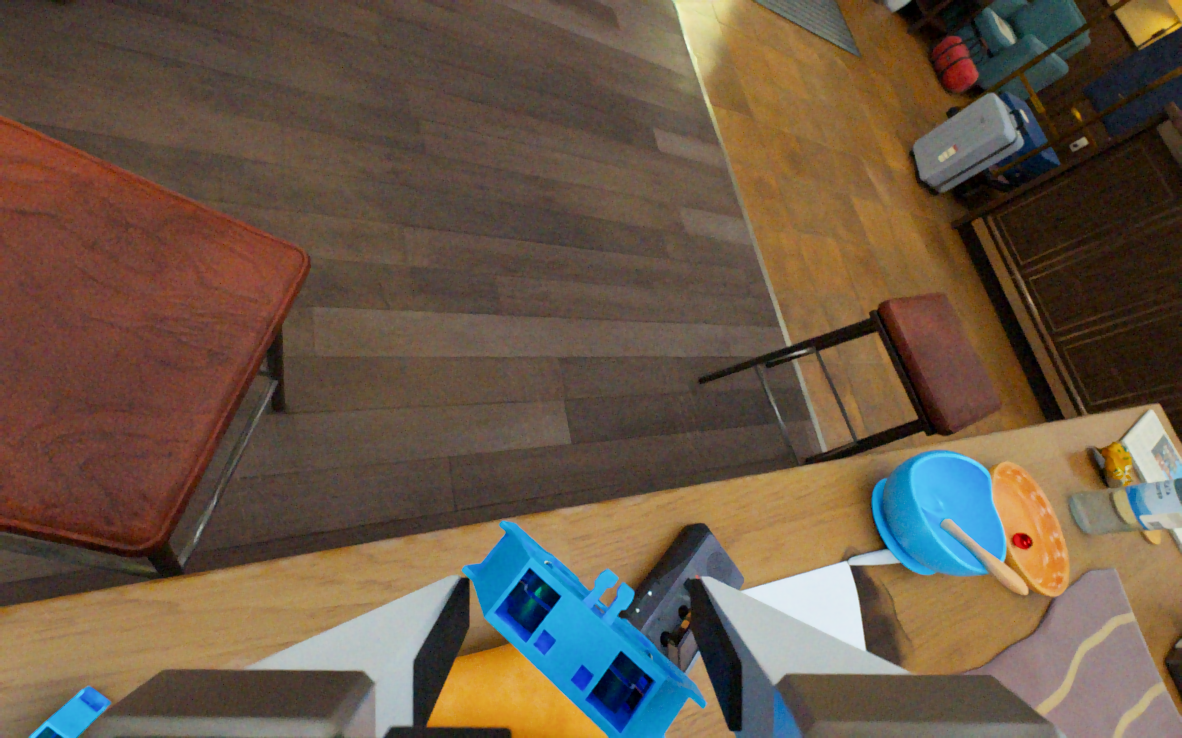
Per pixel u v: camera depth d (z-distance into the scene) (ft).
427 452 4.234
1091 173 10.101
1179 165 9.184
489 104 5.962
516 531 0.368
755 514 1.598
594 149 6.607
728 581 1.358
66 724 0.702
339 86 5.041
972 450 2.417
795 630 0.289
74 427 1.556
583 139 6.569
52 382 1.569
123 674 0.815
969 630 1.928
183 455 1.670
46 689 0.770
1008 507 2.332
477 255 5.154
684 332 6.250
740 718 0.278
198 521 2.758
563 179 6.137
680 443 5.608
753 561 1.529
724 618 0.314
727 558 1.383
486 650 1.021
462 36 6.132
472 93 5.890
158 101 4.147
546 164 6.083
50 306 1.621
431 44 5.840
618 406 5.367
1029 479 2.408
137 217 1.829
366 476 3.943
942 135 11.584
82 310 1.660
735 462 5.916
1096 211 10.041
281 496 3.627
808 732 0.191
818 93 10.802
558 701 0.937
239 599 0.917
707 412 5.973
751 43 10.032
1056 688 2.062
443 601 0.339
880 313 4.511
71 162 1.793
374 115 5.125
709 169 7.762
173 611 0.869
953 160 11.167
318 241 4.397
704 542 1.364
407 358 4.427
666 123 7.621
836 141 10.406
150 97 4.130
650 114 7.498
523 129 6.096
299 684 0.212
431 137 5.383
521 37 6.663
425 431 4.286
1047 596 2.293
